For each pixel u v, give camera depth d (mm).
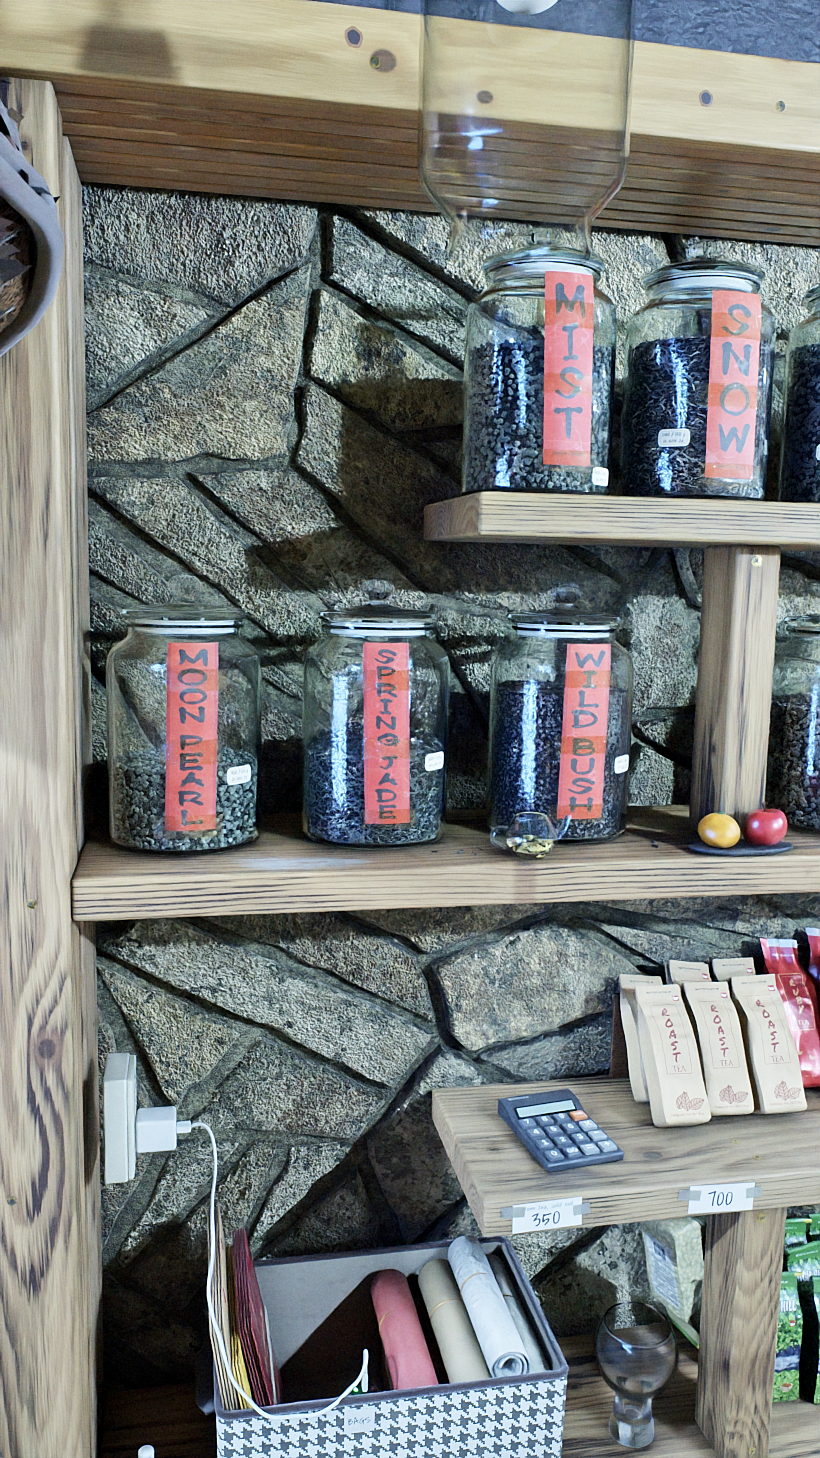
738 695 1270
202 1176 1481
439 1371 1362
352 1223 1531
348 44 1008
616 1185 1274
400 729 1205
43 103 987
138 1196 1476
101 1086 1422
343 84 1012
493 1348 1291
